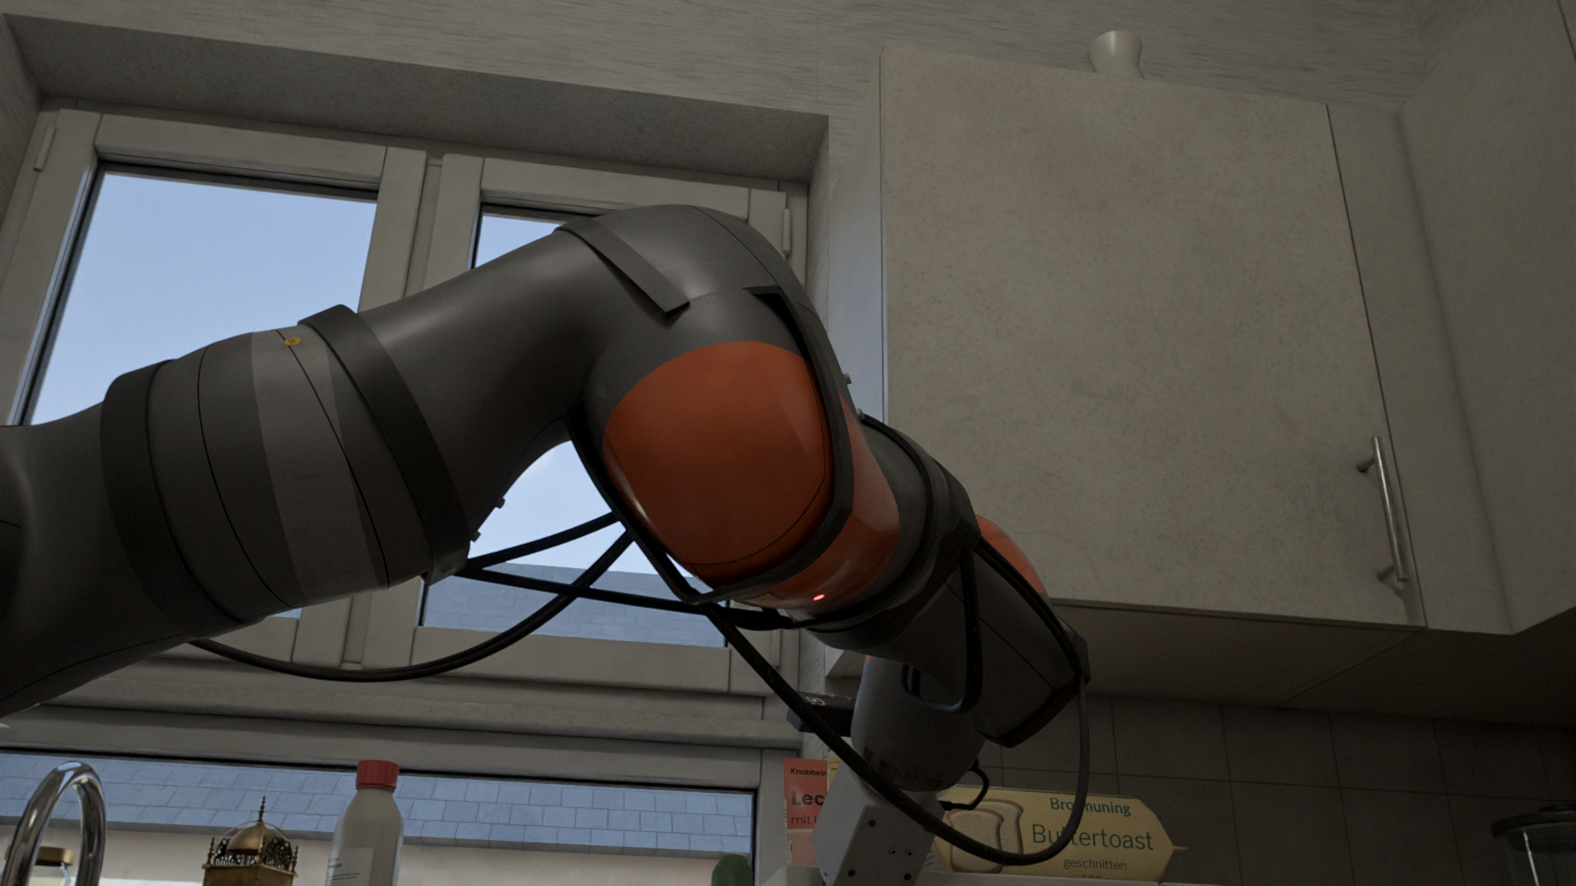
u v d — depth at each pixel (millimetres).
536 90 2032
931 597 825
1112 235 1609
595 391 665
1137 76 1923
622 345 656
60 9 1927
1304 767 1726
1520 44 1539
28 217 1947
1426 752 1763
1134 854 1368
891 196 1581
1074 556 1417
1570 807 1439
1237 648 1530
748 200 2165
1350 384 1571
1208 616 1436
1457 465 1548
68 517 630
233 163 2049
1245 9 2313
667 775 1774
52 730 1677
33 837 1186
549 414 688
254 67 2000
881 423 806
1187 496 1471
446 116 2092
